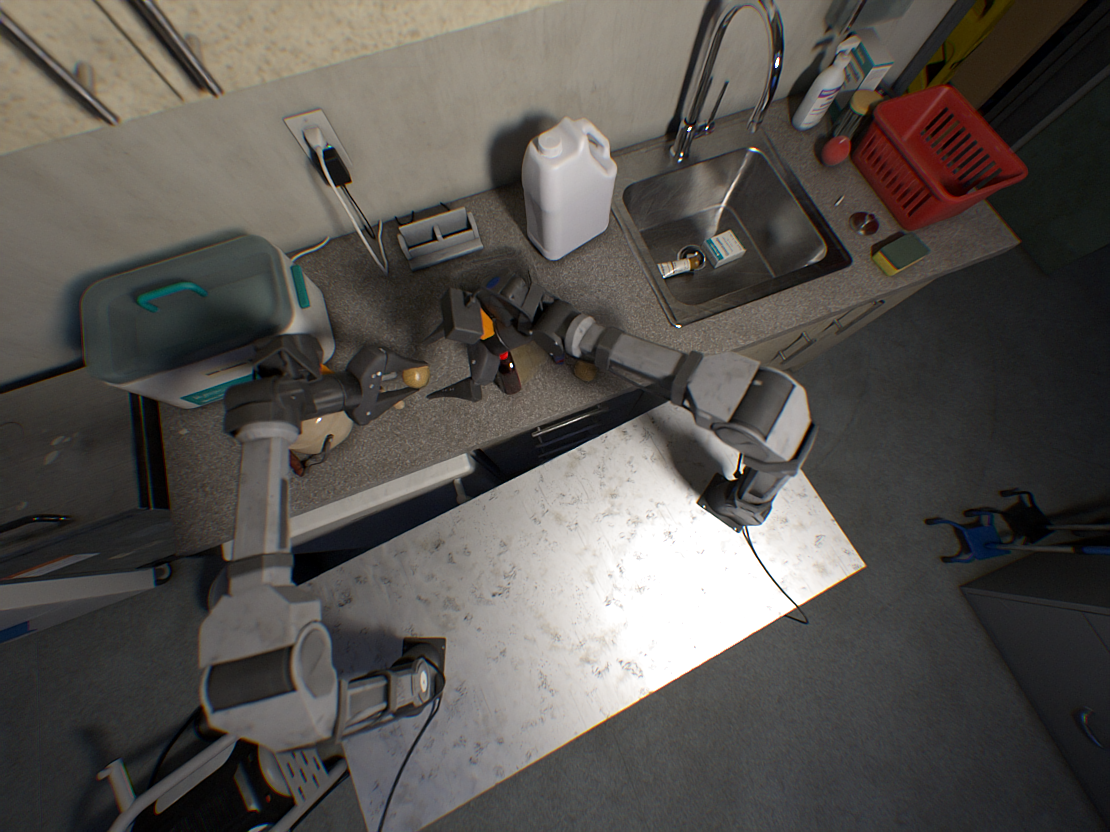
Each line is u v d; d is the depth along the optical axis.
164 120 0.655
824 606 1.557
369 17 0.382
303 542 0.943
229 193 0.795
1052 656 1.331
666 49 0.849
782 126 1.055
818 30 0.938
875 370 1.823
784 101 1.079
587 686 0.697
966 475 1.689
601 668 0.705
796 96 1.084
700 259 1.142
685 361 0.447
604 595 0.737
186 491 0.809
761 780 1.407
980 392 1.789
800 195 0.991
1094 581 1.281
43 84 0.345
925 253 0.907
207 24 0.348
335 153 0.772
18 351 0.945
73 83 0.322
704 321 0.901
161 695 1.498
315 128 0.734
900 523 1.639
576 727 0.681
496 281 0.550
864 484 1.684
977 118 0.900
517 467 1.482
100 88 0.360
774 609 0.728
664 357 0.462
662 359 0.462
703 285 1.121
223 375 0.783
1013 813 1.374
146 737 1.461
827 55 1.011
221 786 1.136
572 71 0.820
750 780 1.407
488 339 0.608
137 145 0.672
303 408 0.470
